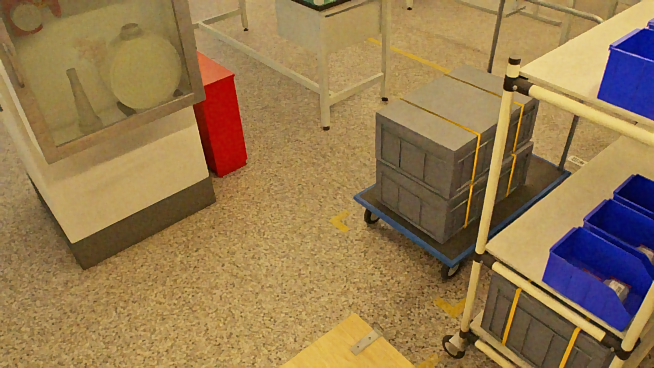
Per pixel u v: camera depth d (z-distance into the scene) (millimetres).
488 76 2356
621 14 1502
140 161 2397
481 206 2318
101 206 2370
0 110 2156
